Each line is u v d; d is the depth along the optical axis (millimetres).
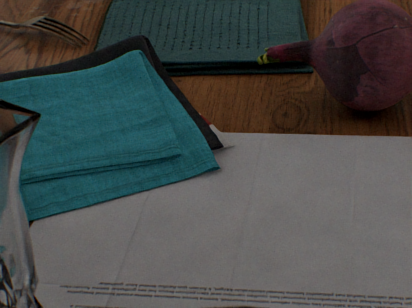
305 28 761
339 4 821
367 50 605
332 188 566
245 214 547
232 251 517
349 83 614
